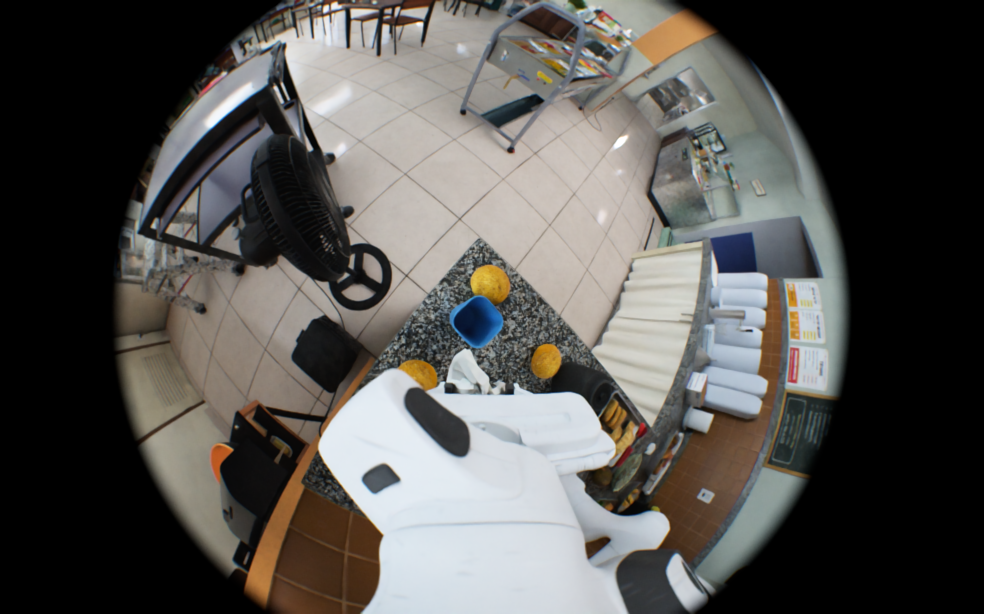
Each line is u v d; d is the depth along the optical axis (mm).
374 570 131
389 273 1191
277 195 177
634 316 1495
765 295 594
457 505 51
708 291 951
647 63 592
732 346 786
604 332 1788
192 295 587
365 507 58
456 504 51
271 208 179
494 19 1299
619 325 1561
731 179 935
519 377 433
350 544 159
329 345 846
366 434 61
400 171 1188
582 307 1687
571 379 407
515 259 1471
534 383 446
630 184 1997
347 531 184
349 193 1089
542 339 448
